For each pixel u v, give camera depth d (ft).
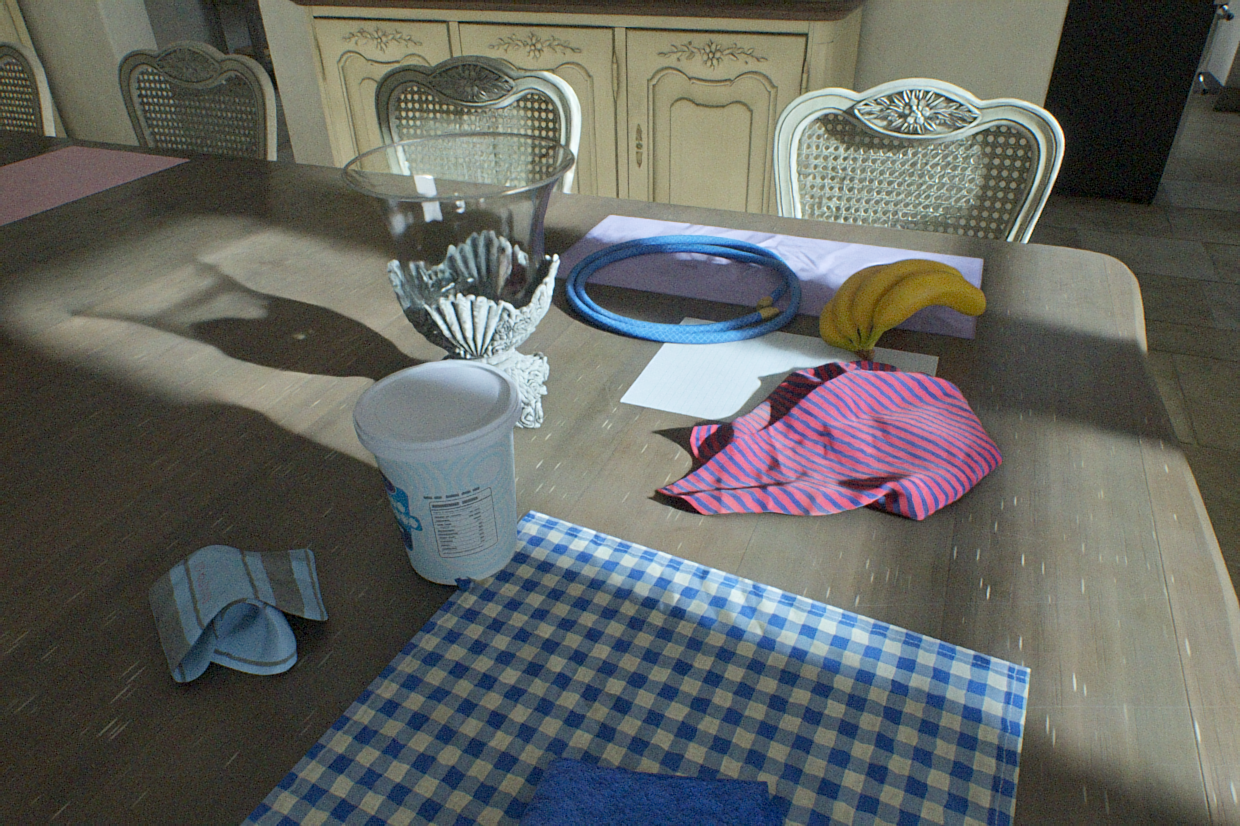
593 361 3.058
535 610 2.009
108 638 1.966
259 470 2.526
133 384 2.991
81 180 5.157
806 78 6.565
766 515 2.296
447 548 2.005
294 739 1.721
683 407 2.775
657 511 2.321
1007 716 1.727
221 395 2.912
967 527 2.235
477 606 2.024
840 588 2.054
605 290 3.589
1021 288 3.516
